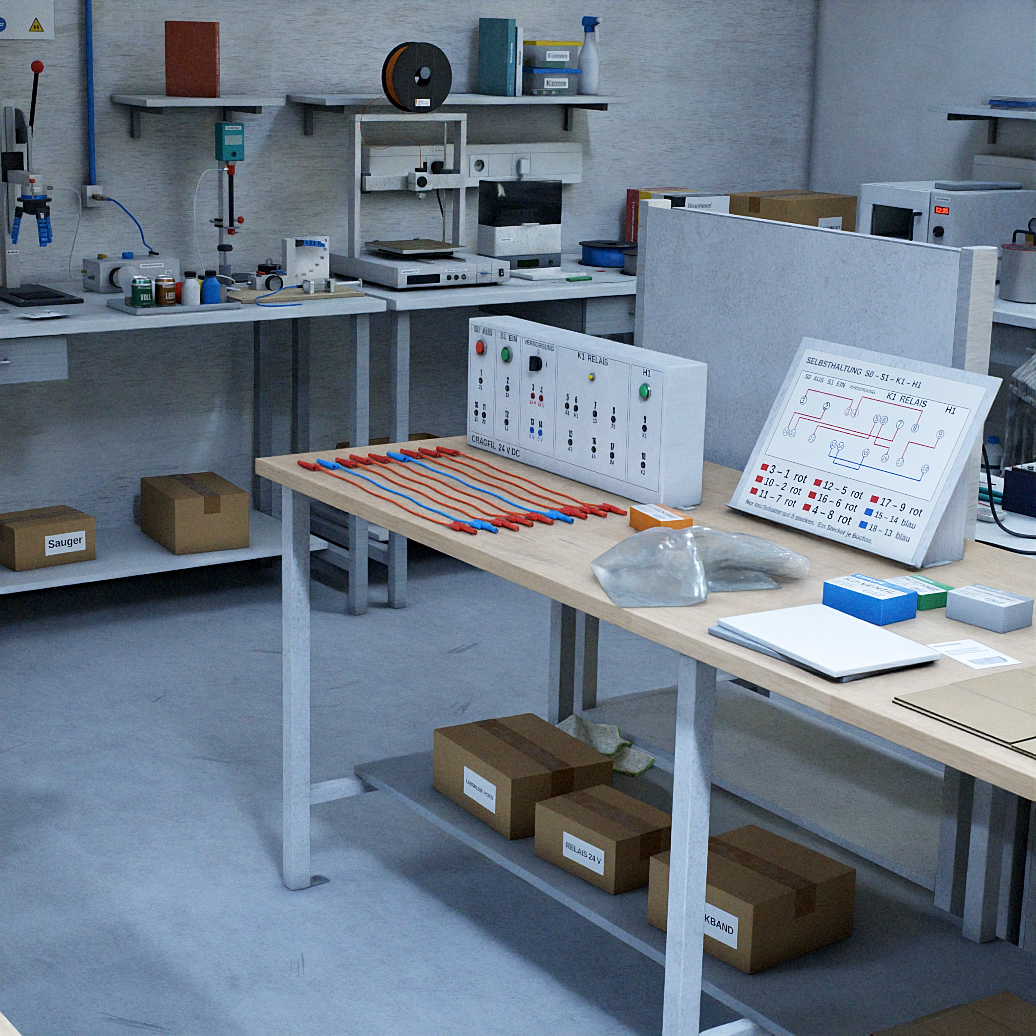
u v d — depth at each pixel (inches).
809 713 205.39
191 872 164.55
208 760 188.69
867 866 169.02
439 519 137.93
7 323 204.00
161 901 159.16
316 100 239.89
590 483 148.31
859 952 133.74
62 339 206.86
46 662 215.01
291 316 219.67
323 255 233.55
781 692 107.96
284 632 157.53
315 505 254.23
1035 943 138.23
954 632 115.71
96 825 173.34
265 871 165.10
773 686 108.43
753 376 154.50
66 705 202.23
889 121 279.76
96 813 175.87
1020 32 259.33
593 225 274.77
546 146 264.81
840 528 133.53
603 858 141.58
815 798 159.65
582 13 266.74
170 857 167.30
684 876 119.35
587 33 262.34
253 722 198.84
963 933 136.44
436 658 219.57
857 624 113.99
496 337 156.13
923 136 274.94
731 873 133.69
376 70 251.74
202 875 164.04
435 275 234.44
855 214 276.88
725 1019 142.87
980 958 133.32
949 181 263.98
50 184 231.73
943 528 129.66
